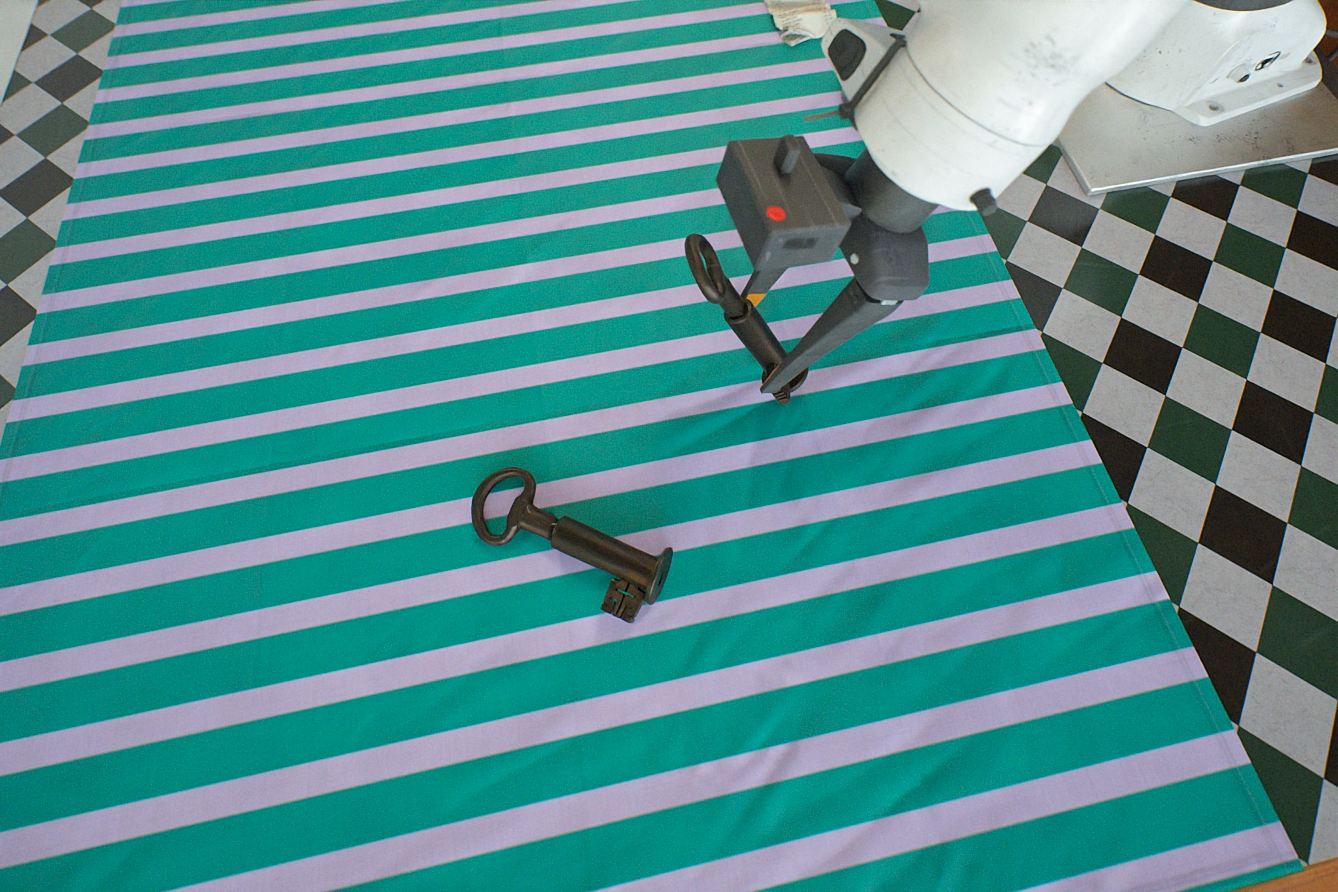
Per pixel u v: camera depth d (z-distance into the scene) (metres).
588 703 0.480
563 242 0.662
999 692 0.485
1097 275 0.649
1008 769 0.464
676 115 0.740
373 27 0.802
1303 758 0.468
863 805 0.454
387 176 0.699
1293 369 0.604
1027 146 0.356
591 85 0.760
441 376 0.596
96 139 0.720
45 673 0.487
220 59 0.776
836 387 0.593
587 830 0.447
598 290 0.637
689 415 0.580
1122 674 0.491
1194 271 0.651
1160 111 0.734
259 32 0.797
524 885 0.433
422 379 0.594
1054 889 0.434
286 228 0.668
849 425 0.577
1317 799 0.458
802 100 0.751
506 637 0.500
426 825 0.447
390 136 0.724
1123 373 0.602
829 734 0.473
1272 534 0.538
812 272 0.648
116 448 0.564
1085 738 0.472
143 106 0.742
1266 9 0.659
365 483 0.552
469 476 0.555
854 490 0.551
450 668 0.490
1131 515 0.544
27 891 0.430
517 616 0.506
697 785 0.458
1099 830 0.448
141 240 0.660
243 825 0.447
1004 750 0.469
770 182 0.393
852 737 0.472
